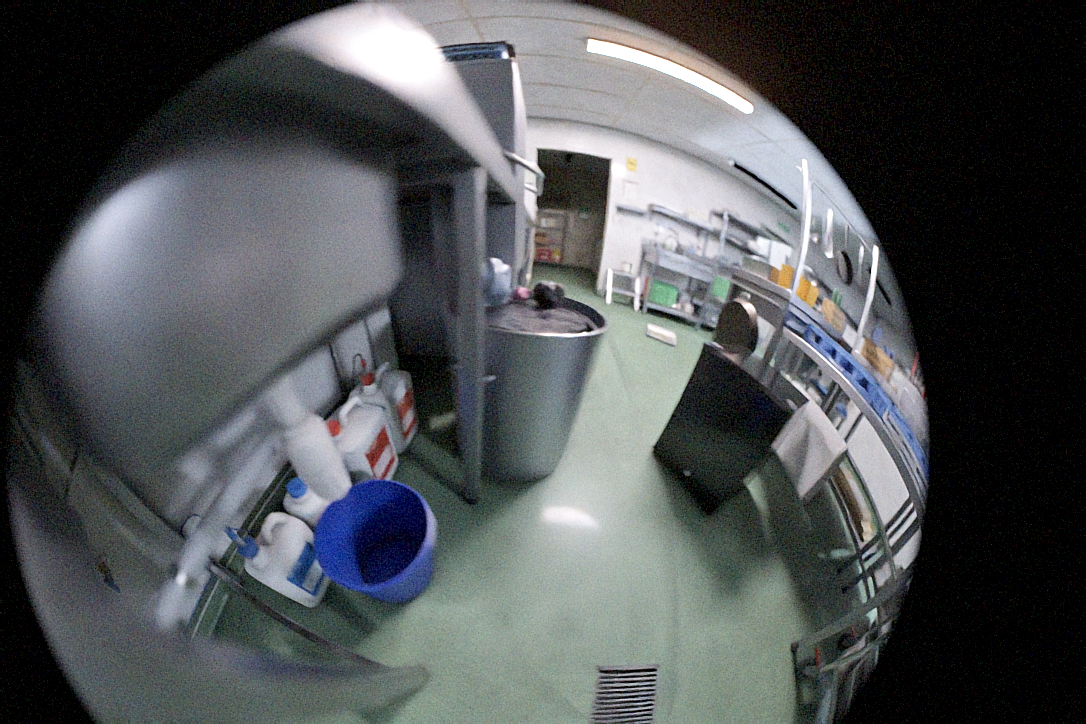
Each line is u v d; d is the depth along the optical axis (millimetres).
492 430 781
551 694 466
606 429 1133
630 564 695
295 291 151
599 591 649
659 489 886
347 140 117
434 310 1052
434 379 1443
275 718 75
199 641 65
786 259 446
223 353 113
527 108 1338
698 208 1710
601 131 1451
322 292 177
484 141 214
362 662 408
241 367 128
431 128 125
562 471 969
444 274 713
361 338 980
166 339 75
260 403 723
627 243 2502
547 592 663
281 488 868
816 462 438
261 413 735
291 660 136
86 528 155
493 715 438
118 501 262
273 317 141
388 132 162
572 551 746
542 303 762
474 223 324
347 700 154
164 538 368
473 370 523
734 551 652
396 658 542
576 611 617
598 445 1062
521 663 532
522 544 772
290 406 303
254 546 450
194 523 502
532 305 777
